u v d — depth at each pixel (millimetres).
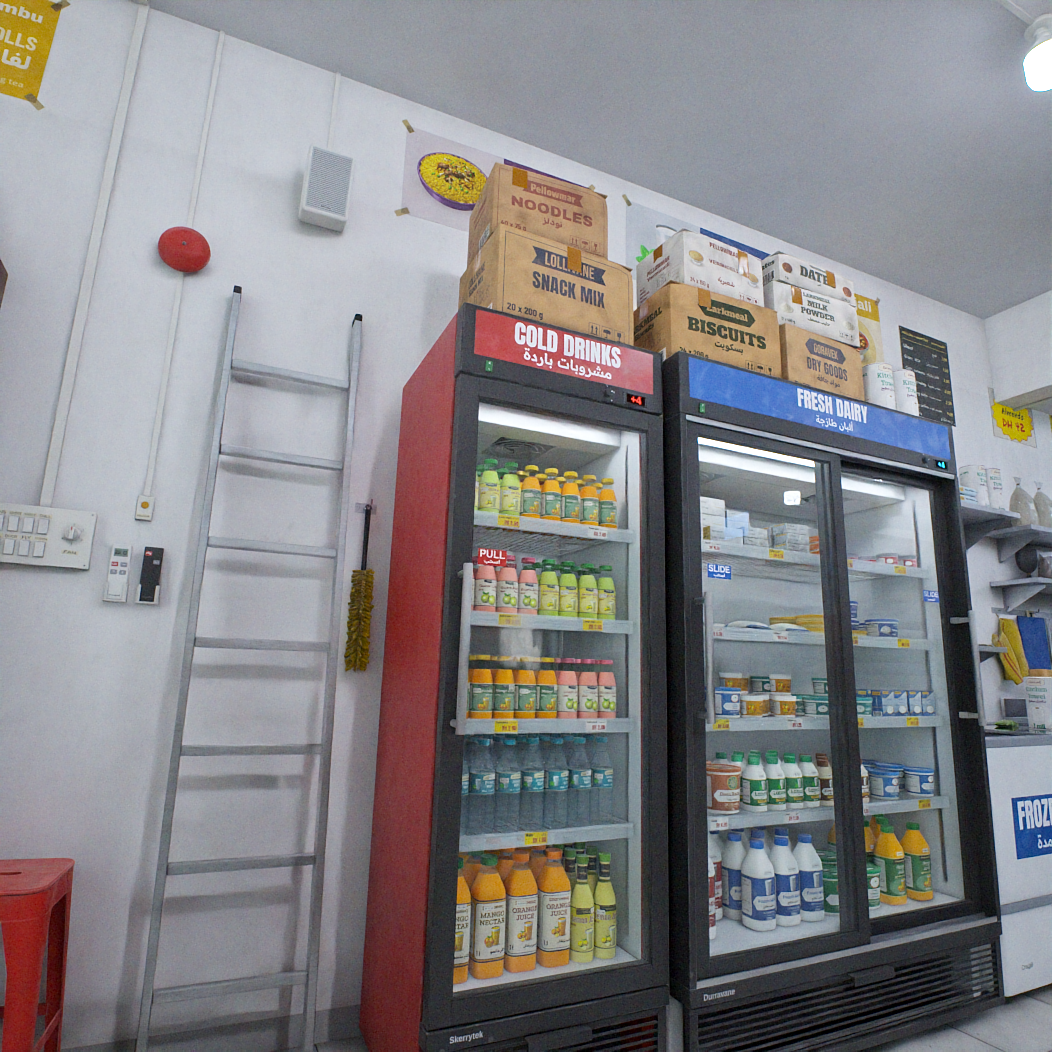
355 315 2229
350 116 2420
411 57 2353
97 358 1934
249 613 1985
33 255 1909
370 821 2021
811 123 2580
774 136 2652
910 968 1927
